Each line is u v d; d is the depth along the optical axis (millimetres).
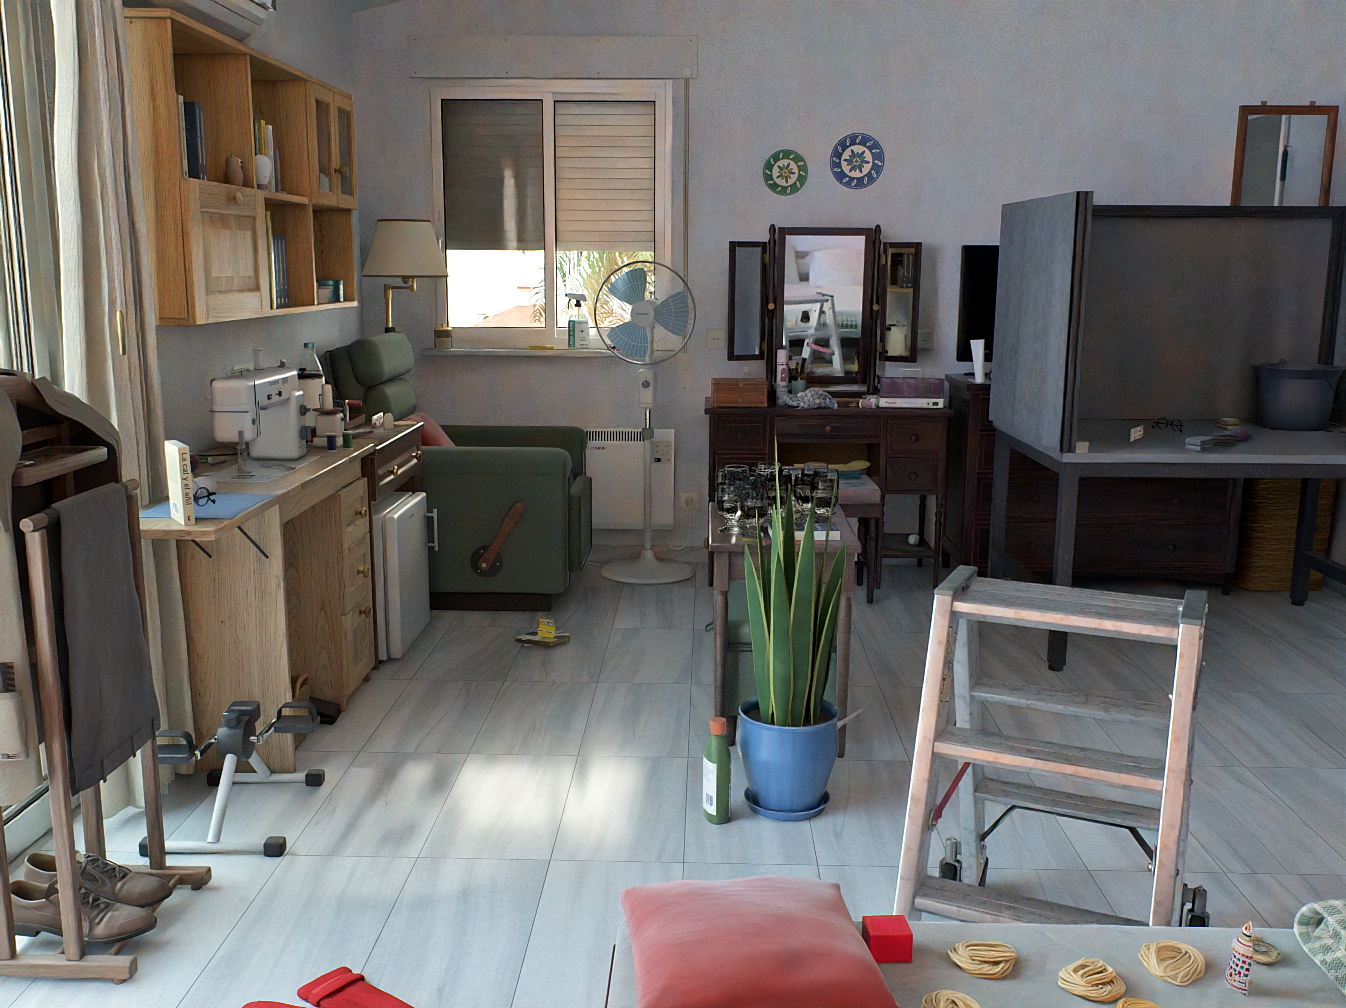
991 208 5231
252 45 4057
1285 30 5065
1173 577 5032
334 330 4983
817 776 2950
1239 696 3856
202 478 2965
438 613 4713
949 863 2607
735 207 5260
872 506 4803
